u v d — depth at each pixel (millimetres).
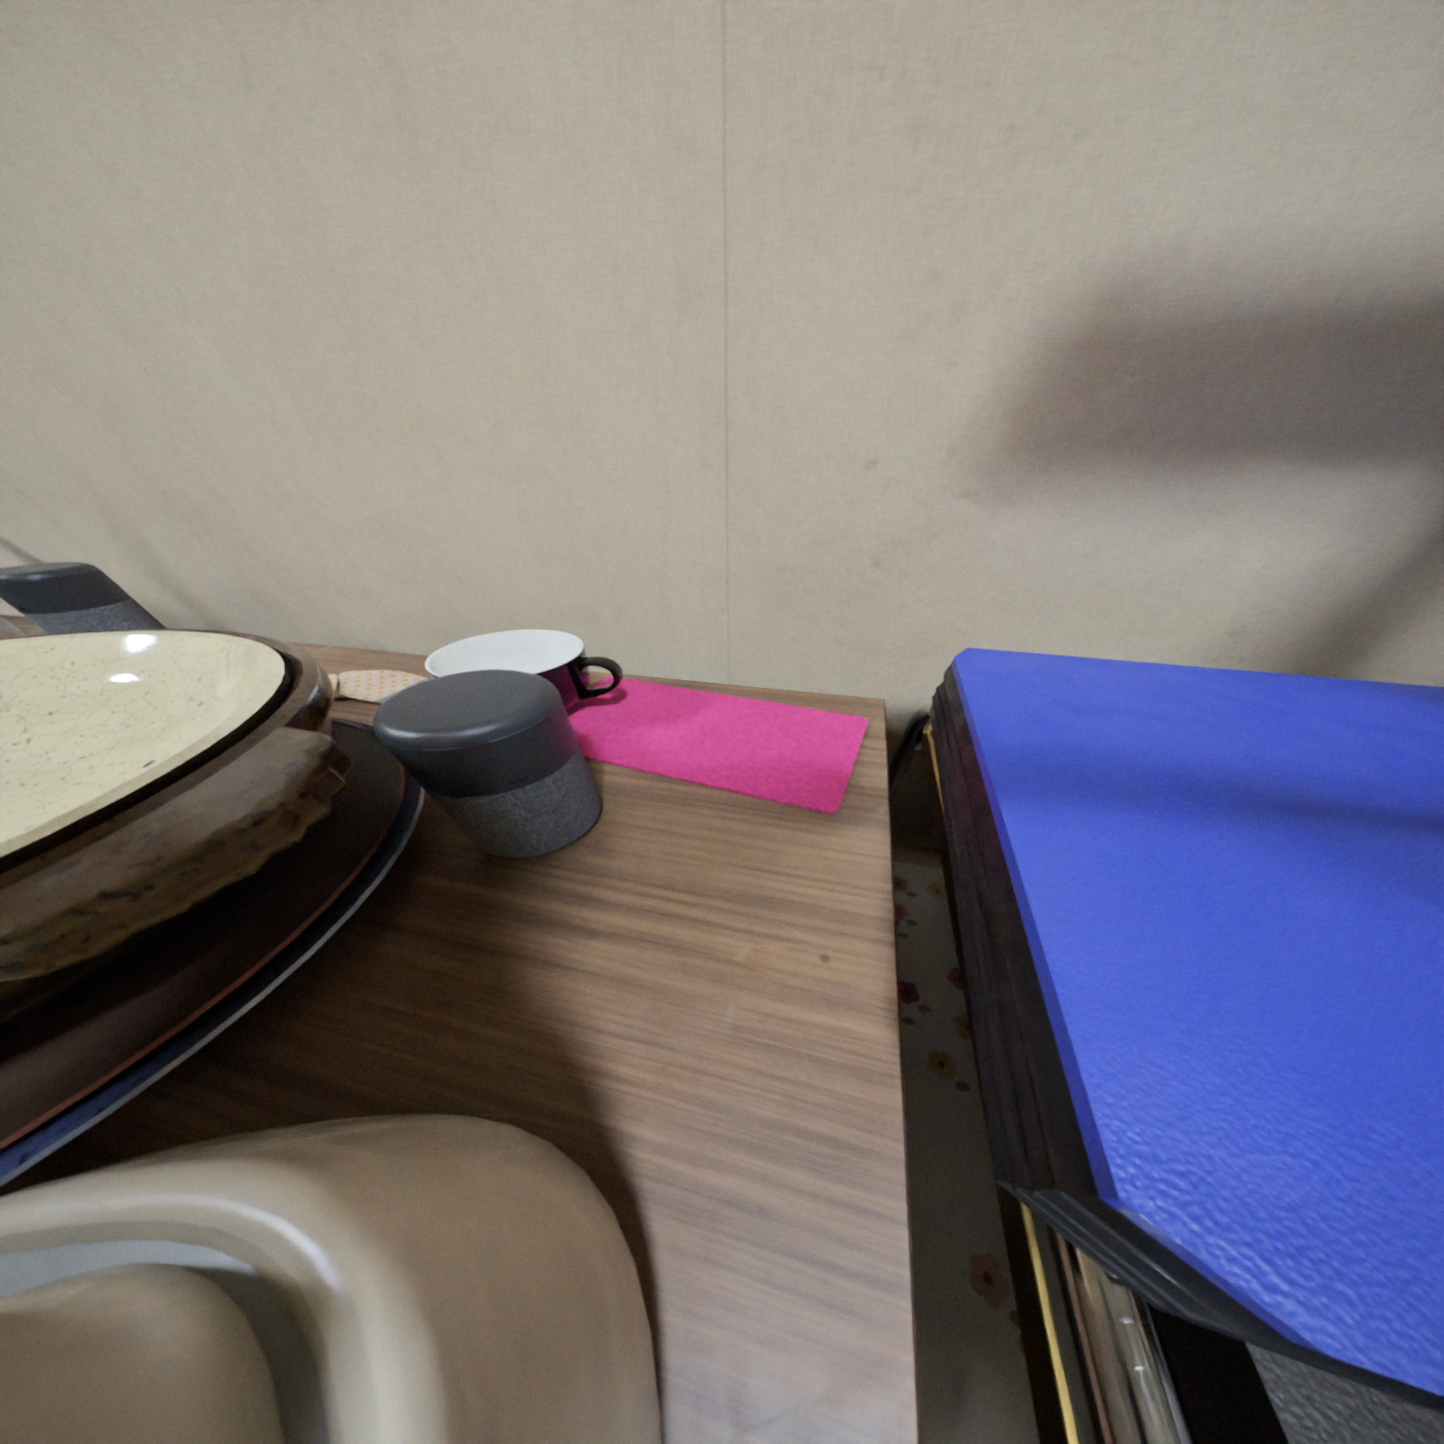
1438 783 184
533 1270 85
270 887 215
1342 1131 90
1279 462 283
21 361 423
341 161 277
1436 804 173
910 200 240
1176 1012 109
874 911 225
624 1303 102
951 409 299
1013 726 228
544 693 206
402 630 586
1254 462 286
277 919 193
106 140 294
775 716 389
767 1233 132
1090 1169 91
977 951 163
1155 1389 95
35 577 426
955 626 412
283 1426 58
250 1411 57
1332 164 206
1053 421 293
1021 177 227
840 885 239
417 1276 68
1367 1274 75
